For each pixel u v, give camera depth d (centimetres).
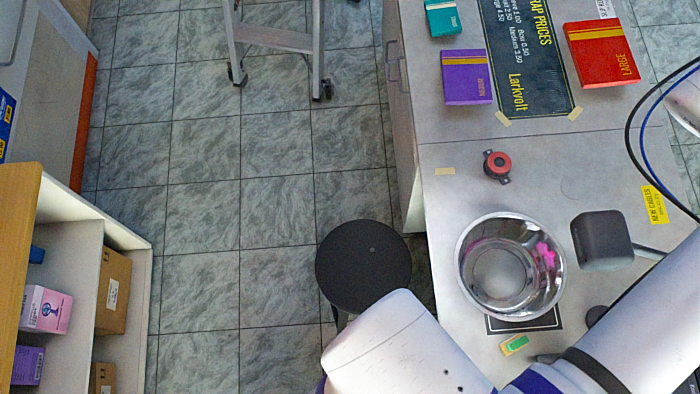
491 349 109.8
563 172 123.7
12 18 185.5
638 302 53.3
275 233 217.8
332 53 249.5
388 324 51.6
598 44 128.9
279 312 205.9
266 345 201.4
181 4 264.4
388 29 201.2
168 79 248.0
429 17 135.7
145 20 261.6
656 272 55.4
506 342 108.4
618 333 51.8
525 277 114.8
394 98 199.1
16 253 123.9
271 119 237.7
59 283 163.3
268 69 247.7
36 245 168.3
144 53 254.2
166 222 221.6
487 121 129.4
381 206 220.3
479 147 126.9
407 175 174.2
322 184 225.0
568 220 119.3
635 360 49.7
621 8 140.4
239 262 213.9
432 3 137.3
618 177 122.6
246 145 233.4
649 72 238.9
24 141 191.1
